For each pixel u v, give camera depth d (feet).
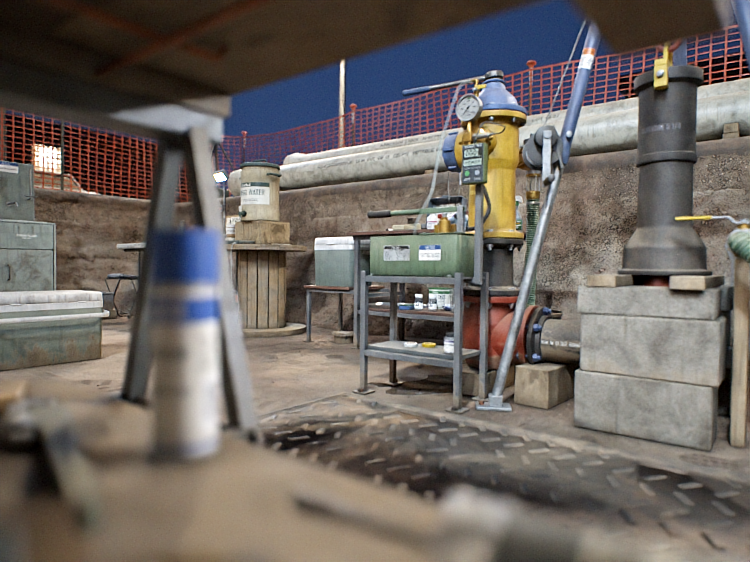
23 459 1.716
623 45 1.504
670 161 6.043
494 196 7.363
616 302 5.620
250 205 13.595
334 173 18.209
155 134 2.678
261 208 13.586
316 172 18.688
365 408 6.516
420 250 6.870
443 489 4.183
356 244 11.352
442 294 11.050
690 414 5.212
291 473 1.621
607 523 3.650
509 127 7.332
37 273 15.127
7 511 1.356
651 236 6.096
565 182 12.428
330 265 12.094
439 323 13.199
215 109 2.792
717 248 10.406
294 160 21.607
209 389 1.742
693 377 5.184
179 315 1.675
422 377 8.487
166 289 1.673
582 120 13.171
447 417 6.188
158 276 1.682
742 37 5.409
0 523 0.761
